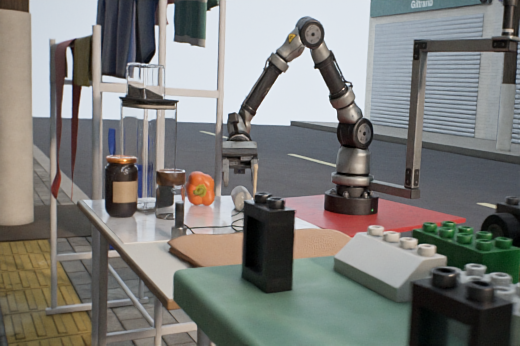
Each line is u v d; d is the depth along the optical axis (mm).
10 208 3825
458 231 393
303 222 1474
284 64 1757
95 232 1670
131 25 1886
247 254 342
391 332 280
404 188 1806
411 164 1786
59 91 2025
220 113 1807
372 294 332
